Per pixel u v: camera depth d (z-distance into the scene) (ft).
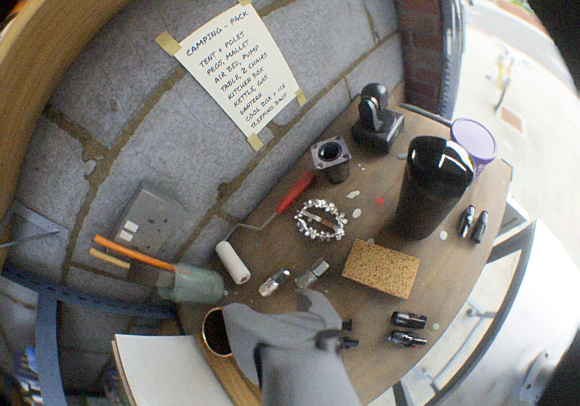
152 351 0.670
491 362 0.259
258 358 0.424
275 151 1.281
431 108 1.834
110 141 0.621
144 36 0.450
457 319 1.975
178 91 0.706
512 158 1.997
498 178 0.593
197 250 1.331
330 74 1.152
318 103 1.255
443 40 0.928
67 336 0.770
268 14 0.669
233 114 0.941
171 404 0.468
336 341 0.386
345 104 1.429
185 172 0.967
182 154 0.901
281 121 1.165
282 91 1.025
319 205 1.141
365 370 0.654
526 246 0.381
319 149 1.079
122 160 0.706
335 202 1.140
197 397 0.596
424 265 0.739
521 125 1.753
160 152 0.818
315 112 1.289
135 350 0.595
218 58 0.707
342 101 1.387
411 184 0.501
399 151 1.044
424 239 0.787
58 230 0.564
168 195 0.971
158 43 0.508
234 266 1.169
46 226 0.503
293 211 1.261
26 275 0.407
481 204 0.641
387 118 1.013
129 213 0.757
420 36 1.089
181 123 0.807
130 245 0.836
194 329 1.232
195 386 0.655
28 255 0.435
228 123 0.964
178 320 1.403
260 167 1.280
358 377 0.651
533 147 1.436
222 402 0.653
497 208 0.564
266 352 0.385
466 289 0.557
